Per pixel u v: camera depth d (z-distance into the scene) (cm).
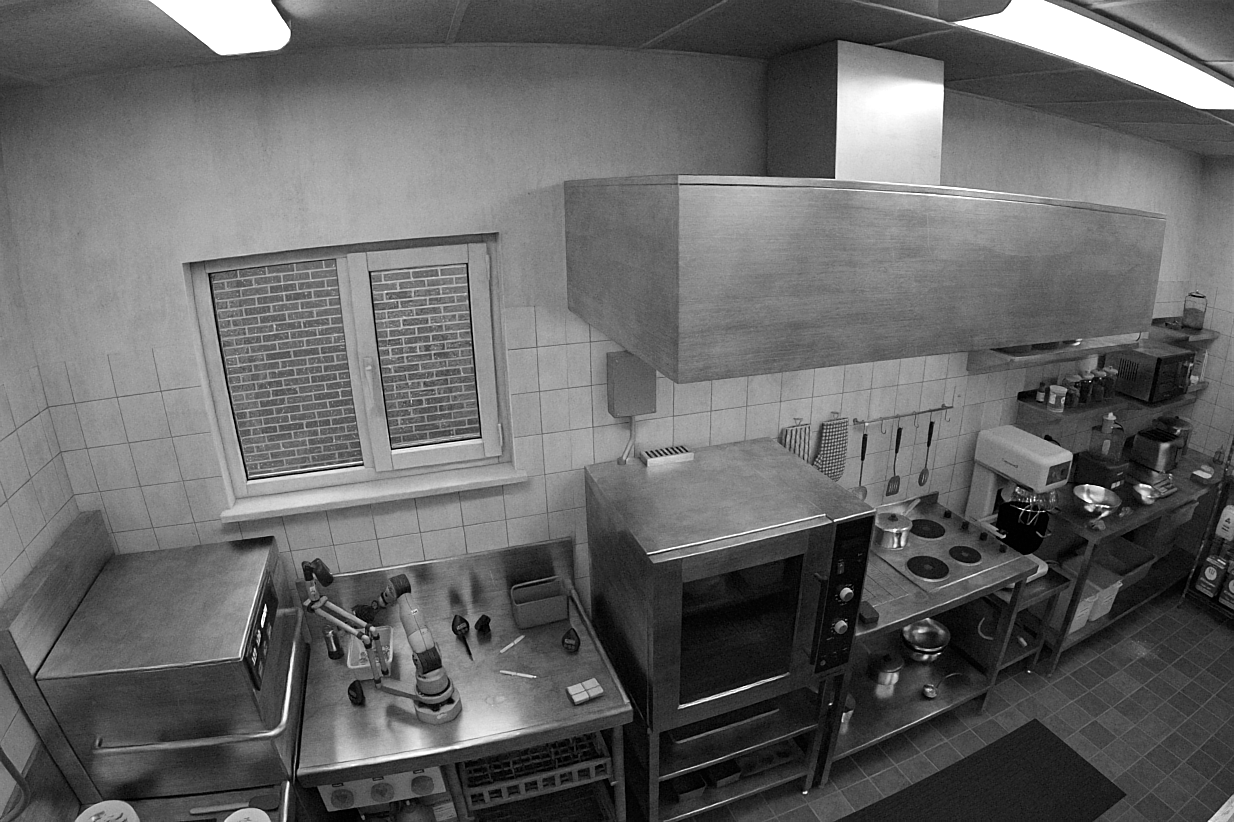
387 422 213.8
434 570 224.5
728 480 219.2
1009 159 262.5
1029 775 240.8
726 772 242.6
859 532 196.7
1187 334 319.2
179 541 190.1
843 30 161.3
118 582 162.6
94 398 167.3
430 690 179.8
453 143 185.7
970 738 267.5
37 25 91.4
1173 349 310.6
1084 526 276.8
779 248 131.8
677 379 133.1
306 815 158.9
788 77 195.6
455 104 182.1
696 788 235.3
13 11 80.8
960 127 247.7
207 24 100.1
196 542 192.4
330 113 170.1
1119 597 326.9
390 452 214.0
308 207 176.4
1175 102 185.0
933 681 281.4
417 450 217.1
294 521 203.2
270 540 192.1
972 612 329.4
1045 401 307.2
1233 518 304.2
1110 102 210.3
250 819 138.1
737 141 216.8
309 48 160.0
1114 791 222.9
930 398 286.6
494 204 196.0
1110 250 172.3
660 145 208.1
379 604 197.7
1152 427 347.1
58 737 125.4
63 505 164.8
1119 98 202.0
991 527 286.0
